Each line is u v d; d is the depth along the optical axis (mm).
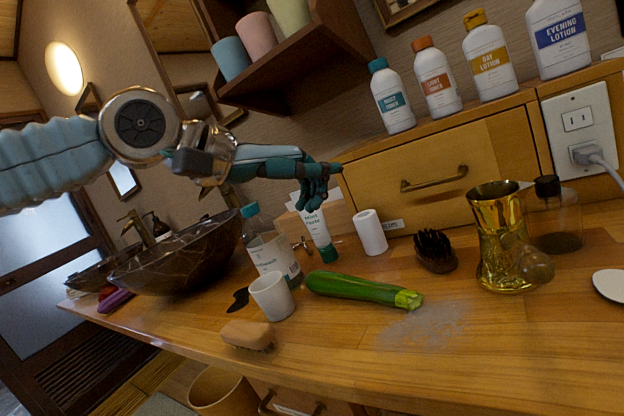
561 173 344
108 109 199
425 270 389
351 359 291
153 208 1381
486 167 399
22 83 1656
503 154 380
